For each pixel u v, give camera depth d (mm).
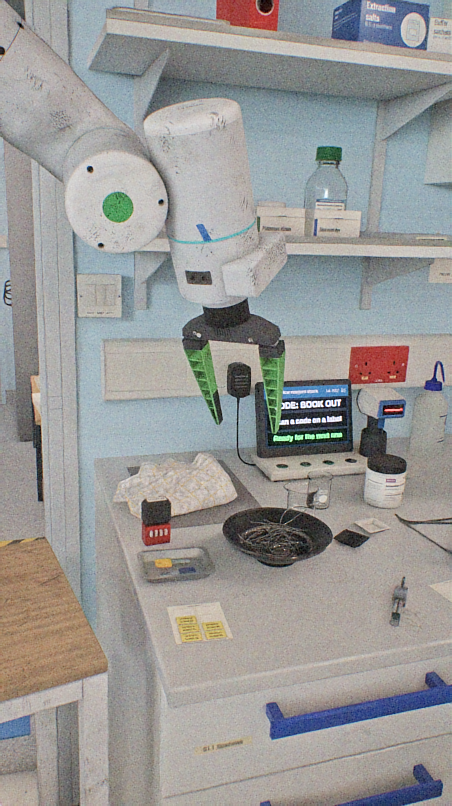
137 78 1236
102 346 1323
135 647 958
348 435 1435
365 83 1229
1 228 4663
